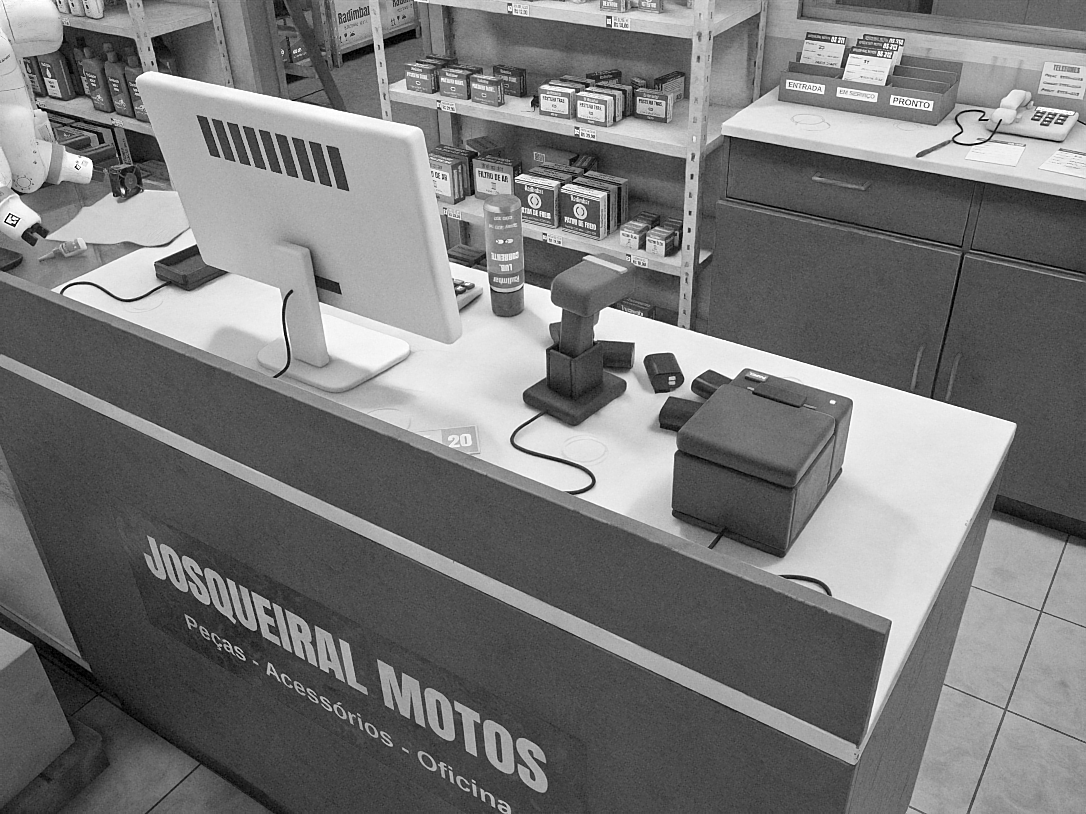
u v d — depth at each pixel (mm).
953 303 2389
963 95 2545
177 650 1787
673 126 2762
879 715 1009
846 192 2403
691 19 2513
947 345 2428
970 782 1981
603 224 2959
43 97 4209
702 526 1202
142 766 2063
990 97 2512
